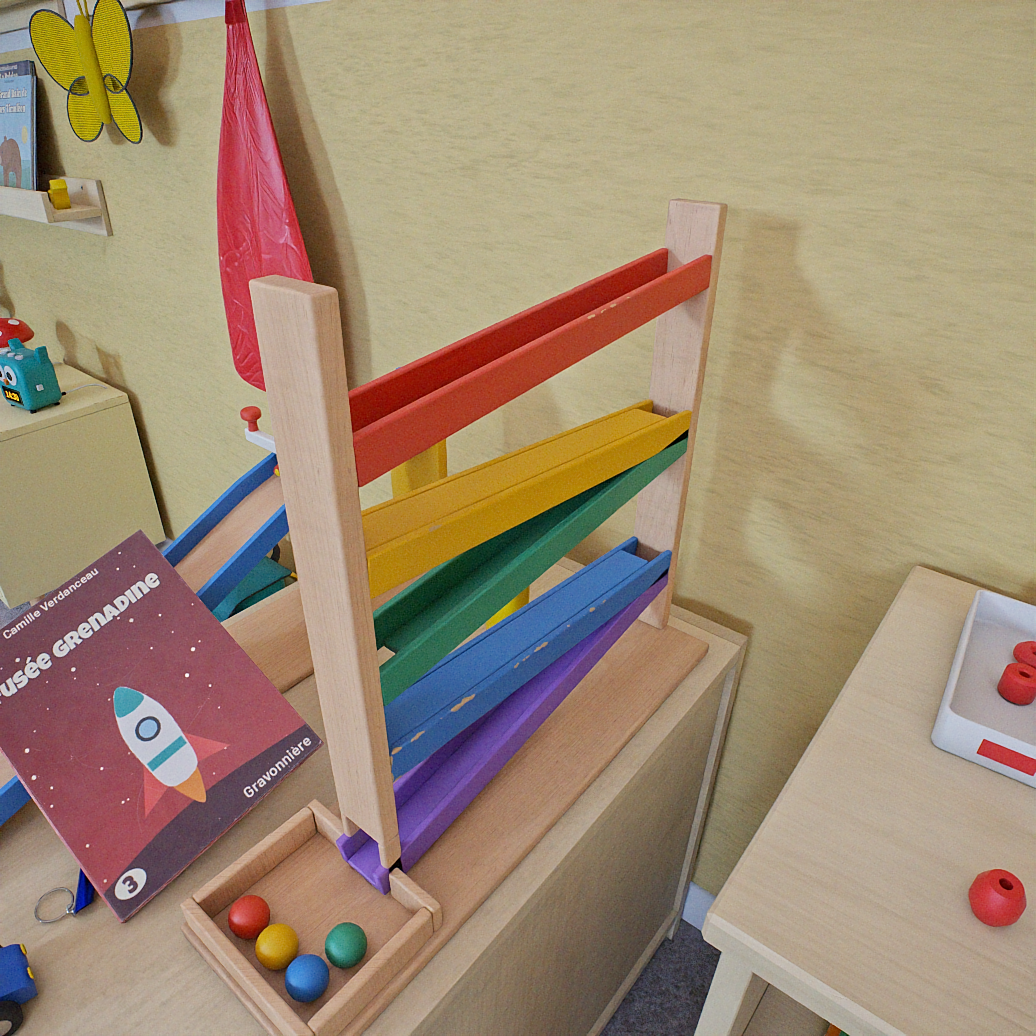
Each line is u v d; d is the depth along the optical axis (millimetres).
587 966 682
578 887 571
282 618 705
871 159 502
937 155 476
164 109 1023
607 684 625
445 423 348
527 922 506
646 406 586
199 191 1046
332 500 310
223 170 886
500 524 413
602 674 636
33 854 486
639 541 662
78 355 1602
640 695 614
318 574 344
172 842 464
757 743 785
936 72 457
